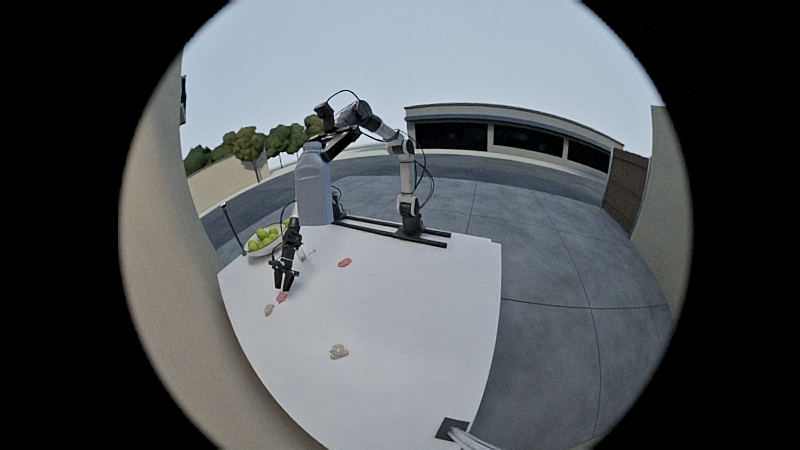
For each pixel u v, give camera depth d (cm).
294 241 57.9
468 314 44.5
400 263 67.6
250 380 23.2
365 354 35.9
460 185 386.0
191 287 25.9
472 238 78.8
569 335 68.6
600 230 169.3
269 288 55.2
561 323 80.5
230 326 44.8
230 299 45.6
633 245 105.1
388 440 15.1
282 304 48.9
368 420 19.7
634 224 106.0
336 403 22.7
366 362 33.9
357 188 427.2
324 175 28.3
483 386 25.0
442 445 13.1
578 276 112.2
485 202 289.5
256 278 59.9
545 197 307.7
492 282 53.7
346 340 39.5
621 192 150.9
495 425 36.9
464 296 50.6
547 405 33.3
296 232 59.3
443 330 41.2
